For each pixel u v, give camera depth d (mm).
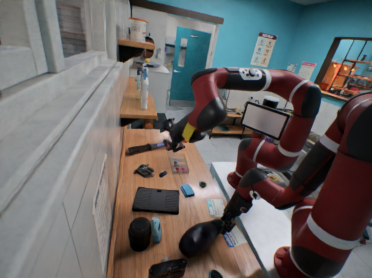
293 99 695
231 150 3492
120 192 962
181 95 5218
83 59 499
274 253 836
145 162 1269
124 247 741
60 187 157
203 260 743
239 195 748
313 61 3191
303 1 3165
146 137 1586
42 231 126
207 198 1057
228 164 1441
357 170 358
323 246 436
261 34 3428
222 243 822
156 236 745
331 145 509
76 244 295
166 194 1009
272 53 3676
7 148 168
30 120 221
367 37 2422
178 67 4800
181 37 4451
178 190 1048
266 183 691
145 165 1191
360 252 1920
